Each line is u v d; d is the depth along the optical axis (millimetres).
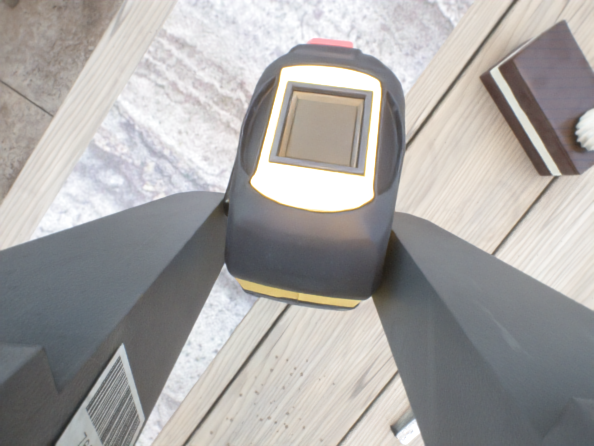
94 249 55
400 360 66
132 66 265
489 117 284
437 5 267
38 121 1050
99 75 265
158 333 52
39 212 280
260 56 267
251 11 261
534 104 247
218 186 282
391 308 75
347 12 264
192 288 69
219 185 282
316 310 305
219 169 280
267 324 305
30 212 279
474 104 282
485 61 277
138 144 273
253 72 268
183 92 269
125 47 262
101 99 268
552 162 270
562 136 248
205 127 274
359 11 265
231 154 278
